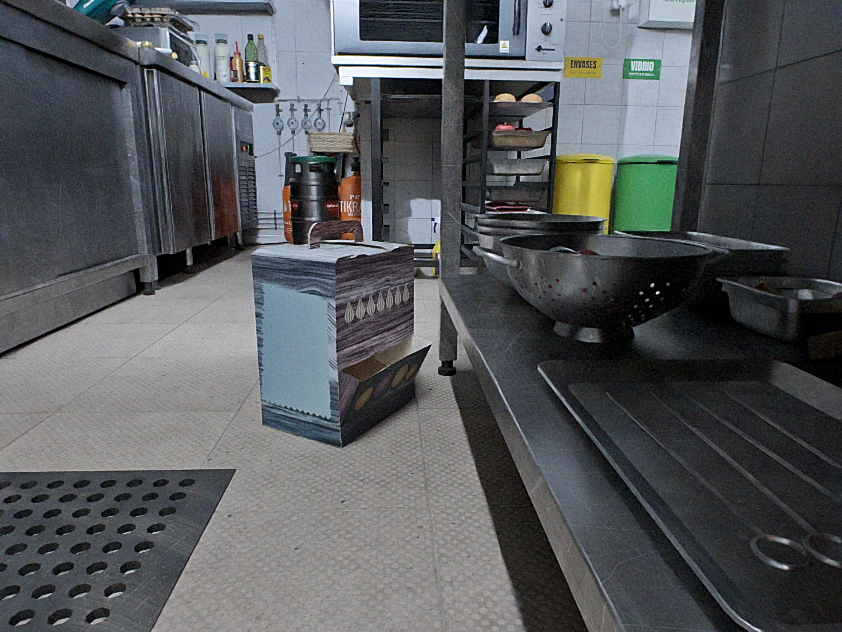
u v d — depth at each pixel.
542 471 0.387
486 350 0.662
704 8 1.065
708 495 0.351
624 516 0.335
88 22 1.549
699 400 0.505
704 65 1.089
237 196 2.943
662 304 0.638
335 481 0.787
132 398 1.074
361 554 0.634
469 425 0.972
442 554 0.635
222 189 2.649
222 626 0.528
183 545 0.636
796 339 0.686
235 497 0.744
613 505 0.346
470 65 2.139
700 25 1.078
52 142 1.450
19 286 1.296
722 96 1.126
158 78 1.913
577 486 0.368
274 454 0.862
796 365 0.618
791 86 0.930
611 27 2.833
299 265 0.845
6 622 0.513
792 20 0.925
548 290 0.654
